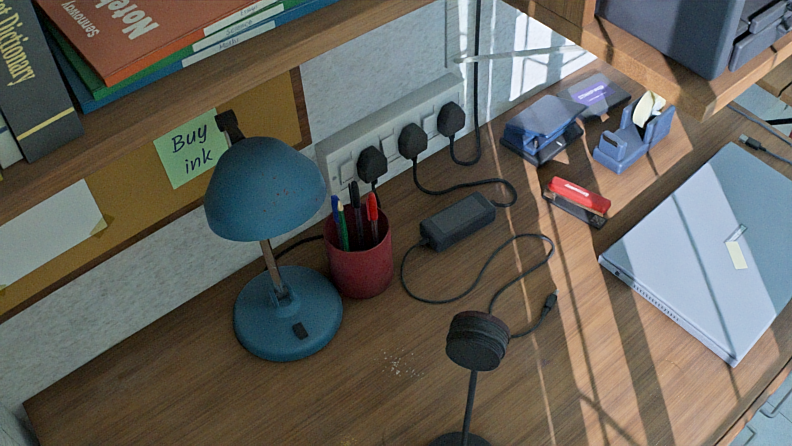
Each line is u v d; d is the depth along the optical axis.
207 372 0.836
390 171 1.029
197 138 0.745
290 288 0.845
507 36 1.013
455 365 0.832
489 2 0.941
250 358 0.847
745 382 0.793
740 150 1.016
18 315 0.733
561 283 0.902
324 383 0.823
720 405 0.776
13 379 0.780
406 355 0.844
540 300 0.887
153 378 0.831
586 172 1.029
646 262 0.888
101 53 0.429
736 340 0.804
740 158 1.005
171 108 0.431
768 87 1.164
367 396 0.810
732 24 0.561
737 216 0.931
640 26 0.638
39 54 0.365
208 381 0.828
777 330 0.836
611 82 1.141
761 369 0.802
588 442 0.759
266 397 0.812
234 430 0.785
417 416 0.791
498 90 1.081
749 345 0.799
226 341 0.864
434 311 0.883
